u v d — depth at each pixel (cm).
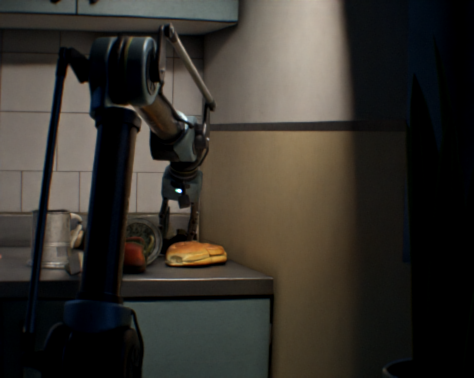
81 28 253.1
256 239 225.7
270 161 217.2
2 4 219.5
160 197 268.0
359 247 172.8
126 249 209.9
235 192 240.9
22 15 225.2
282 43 210.7
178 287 206.0
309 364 194.2
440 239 105.6
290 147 205.5
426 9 156.2
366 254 170.0
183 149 210.5
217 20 234.6
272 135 216.1
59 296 199.0
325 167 187.7
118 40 169.2
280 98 211.8
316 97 192.5
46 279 199.1
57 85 164.0
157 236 226.9
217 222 255.2
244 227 234.1
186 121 205.1
